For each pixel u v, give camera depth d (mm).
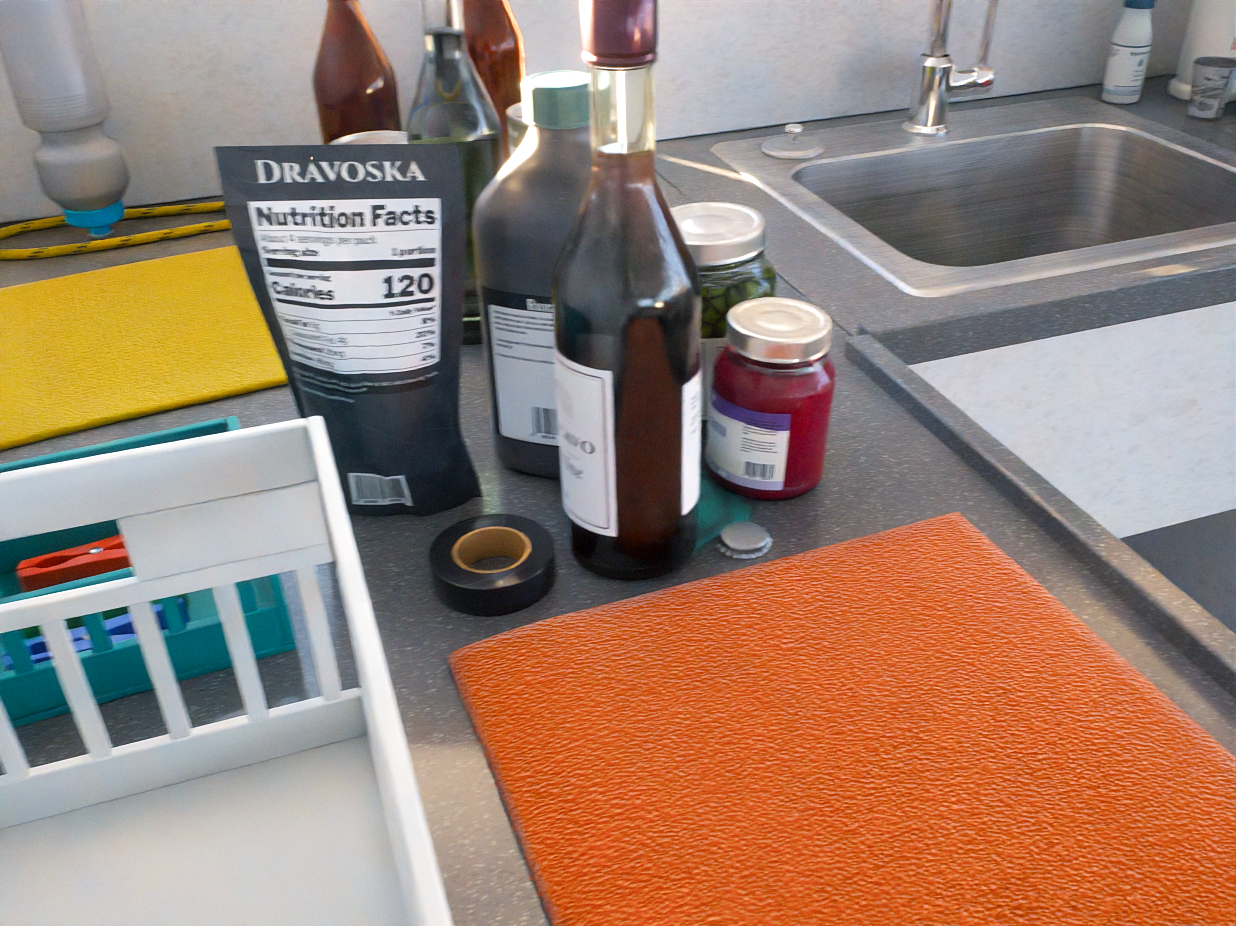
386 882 456
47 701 538
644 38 488
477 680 548
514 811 485
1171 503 1077
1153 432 1017
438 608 606
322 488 398
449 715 540
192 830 480
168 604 539
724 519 669
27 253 1024
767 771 495
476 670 553
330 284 603
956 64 1365
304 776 503
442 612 603
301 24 1104
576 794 487
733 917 434
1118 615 590
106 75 1070
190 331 888
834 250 1009
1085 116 1325
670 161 1227
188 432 632
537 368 663
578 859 460
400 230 596
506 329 657
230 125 1128
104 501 423
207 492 435
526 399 678
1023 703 525
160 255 1031
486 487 703
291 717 503
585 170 604
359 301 606
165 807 490
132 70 1075
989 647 557
